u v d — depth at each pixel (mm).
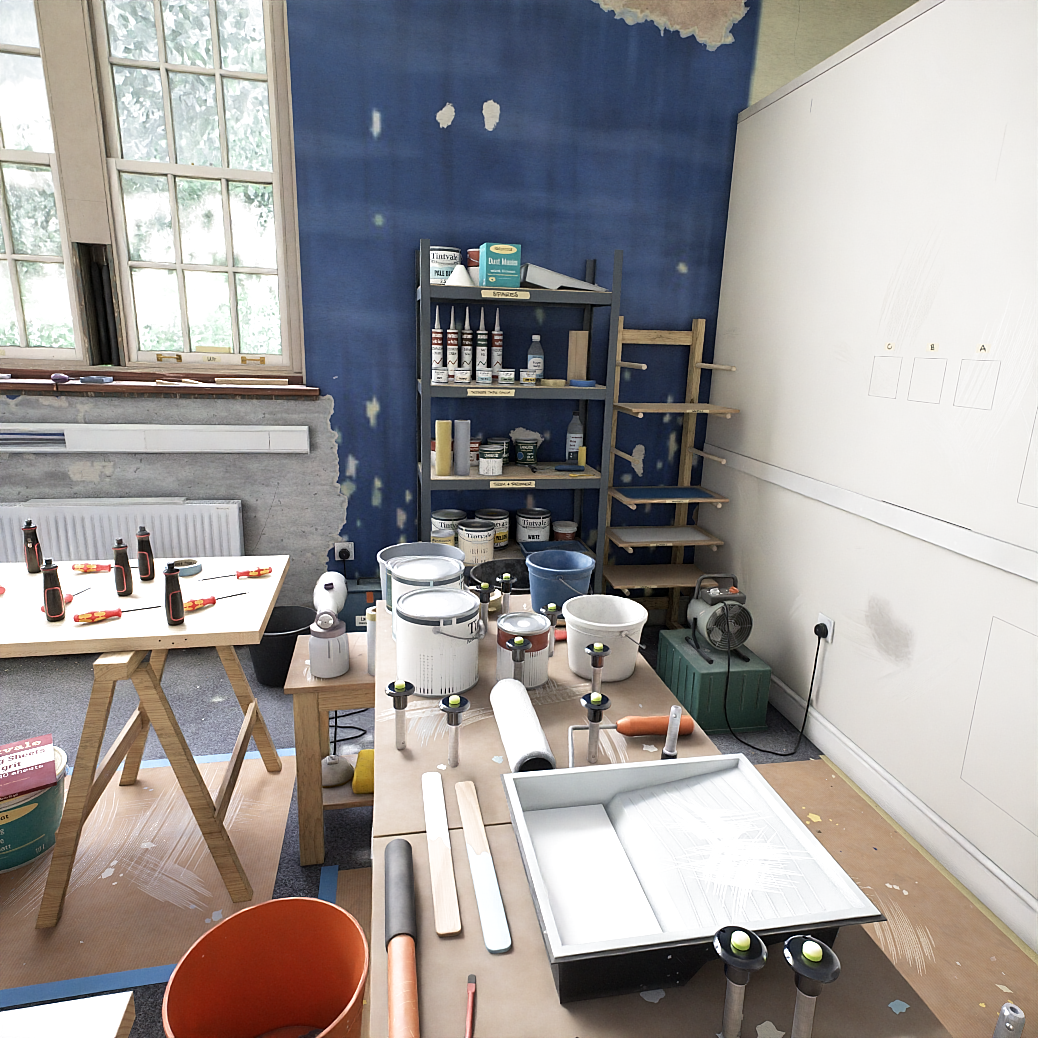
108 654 1626
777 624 2924
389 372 3175
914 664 2183
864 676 2407
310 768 1919
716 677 2653
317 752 1911
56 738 2569
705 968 767
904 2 3199
